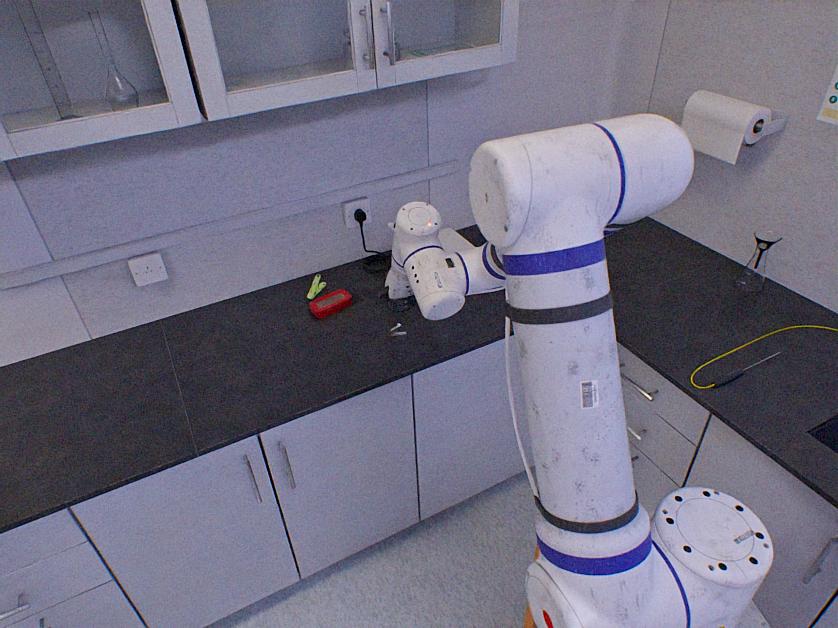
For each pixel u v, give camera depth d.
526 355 0.754
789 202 1.734
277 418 1.477
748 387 1.483
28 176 1.484
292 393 1.548
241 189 1.757
